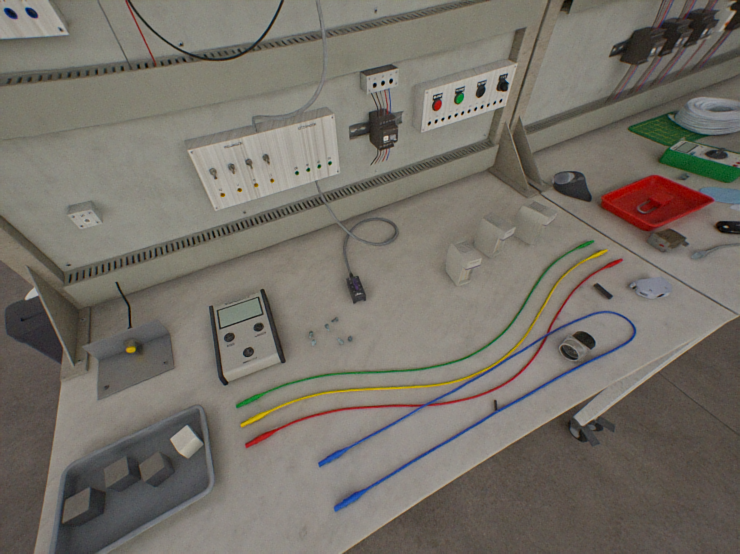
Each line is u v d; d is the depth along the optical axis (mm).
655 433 1335
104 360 771
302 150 825
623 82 1213
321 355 755
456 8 775
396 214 1069
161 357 768
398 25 737
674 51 1289
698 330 761
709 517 1179
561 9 934
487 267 905
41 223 737
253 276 922
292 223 943
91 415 697
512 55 971
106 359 772
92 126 667
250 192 836
